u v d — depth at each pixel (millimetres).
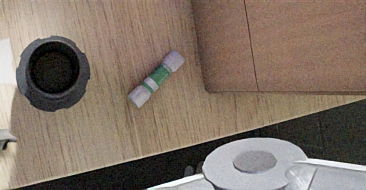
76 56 287
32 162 395
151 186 1135
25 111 393
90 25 406
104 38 409
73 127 403
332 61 230
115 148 412
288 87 280
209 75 410
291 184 110
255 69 319
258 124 444
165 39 422
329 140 984
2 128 388
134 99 402
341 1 214
